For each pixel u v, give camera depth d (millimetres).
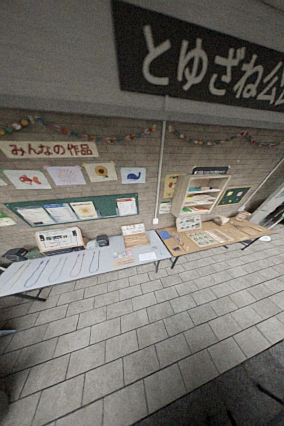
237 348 895
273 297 1229
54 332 1000
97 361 847
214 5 504
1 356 877
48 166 773
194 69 609
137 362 839
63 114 620
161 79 604
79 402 701
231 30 564
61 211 1033
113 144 778
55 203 965
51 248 1130
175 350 891
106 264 1066
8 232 1065
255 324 1028
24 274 982
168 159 953
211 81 659
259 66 666
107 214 1202
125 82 580
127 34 486
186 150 937
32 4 411
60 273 985
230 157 1097
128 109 655
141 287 1355
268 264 1630
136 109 664
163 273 1524
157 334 976
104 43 502
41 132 648
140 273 1530
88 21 458
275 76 719
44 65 503
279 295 1247
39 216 1012
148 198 1204
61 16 438
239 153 1090
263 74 697
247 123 885
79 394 726
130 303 1199
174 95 664
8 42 448
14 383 767
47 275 969
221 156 1063
